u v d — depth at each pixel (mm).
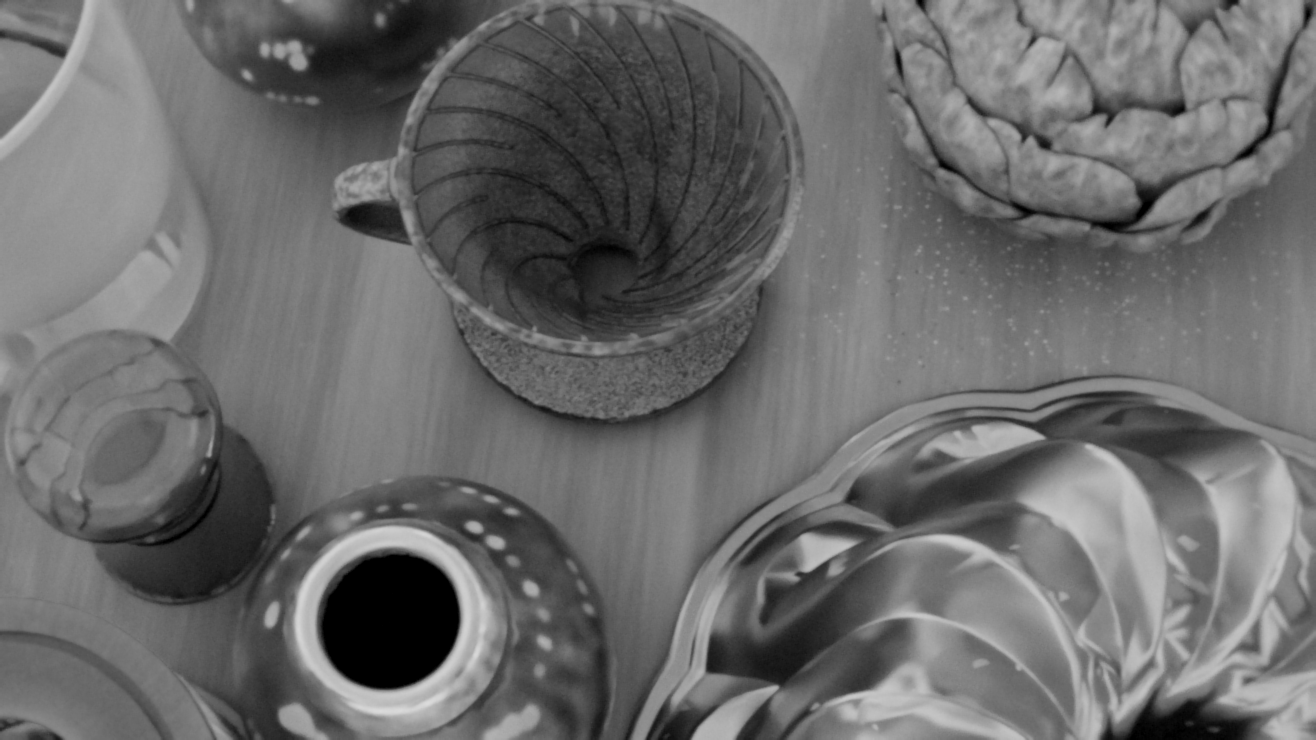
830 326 520
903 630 405
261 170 539
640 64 473
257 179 538
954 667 390
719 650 474
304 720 409
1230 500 409
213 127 544
